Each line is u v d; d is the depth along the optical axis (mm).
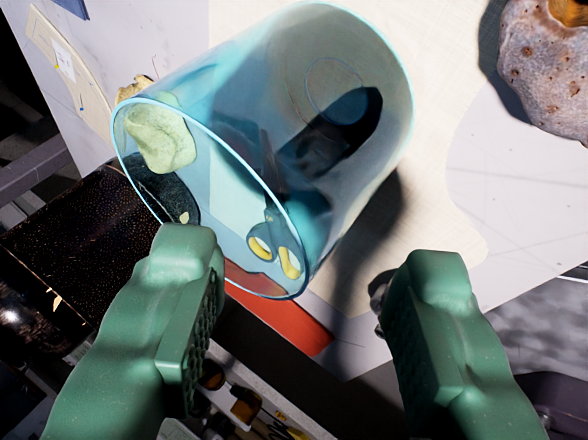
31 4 381
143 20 302
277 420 1312
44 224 378
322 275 412
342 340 505
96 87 420
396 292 105
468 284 96
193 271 93
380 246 319
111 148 525
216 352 1189
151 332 81
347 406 1863
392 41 196
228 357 1189
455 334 89
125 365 75
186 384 82
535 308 387
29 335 348
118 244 398
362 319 430
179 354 77
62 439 63
